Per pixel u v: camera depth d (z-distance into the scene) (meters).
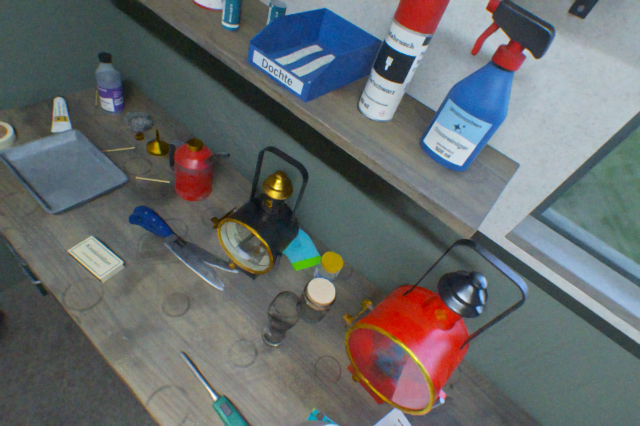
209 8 0.736
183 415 0.718
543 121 0.603
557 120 0.590
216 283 0.914
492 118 0.512
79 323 0.777
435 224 0.832
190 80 1.151
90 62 1.262
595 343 0.729
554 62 0.557
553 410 0.875
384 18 0.684
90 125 1.162
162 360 0.772
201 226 1.020
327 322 0.928
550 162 0.625
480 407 0.884
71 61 1.212
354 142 0.567
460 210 0.525
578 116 0.570
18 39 1.061
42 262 0.841
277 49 0.682
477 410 0.878
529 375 0.870
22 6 1.020
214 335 0.834
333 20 0.719
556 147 0.609
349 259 1.081
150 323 0.815
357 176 0.909
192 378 0.765
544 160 0.629
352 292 1.006
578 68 0.542
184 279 0.904
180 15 0.692
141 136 1.171
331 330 0.916
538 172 0.644
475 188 0.570
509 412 0.895
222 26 0.701
